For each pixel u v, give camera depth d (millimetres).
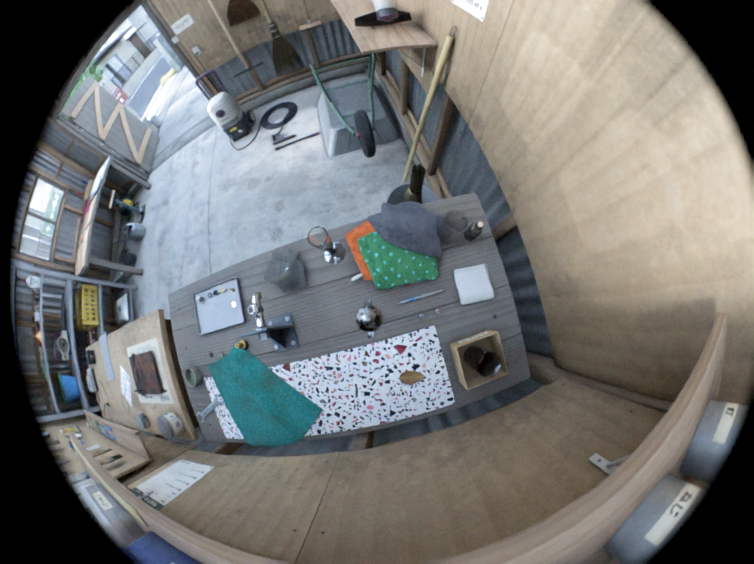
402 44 564
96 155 757
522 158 502
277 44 1072
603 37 98
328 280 683
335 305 674
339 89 1482
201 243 1547
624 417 240
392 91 1506
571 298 474
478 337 594
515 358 645
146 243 1574
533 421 411
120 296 1388
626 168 219
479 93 536
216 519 204
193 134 1730
